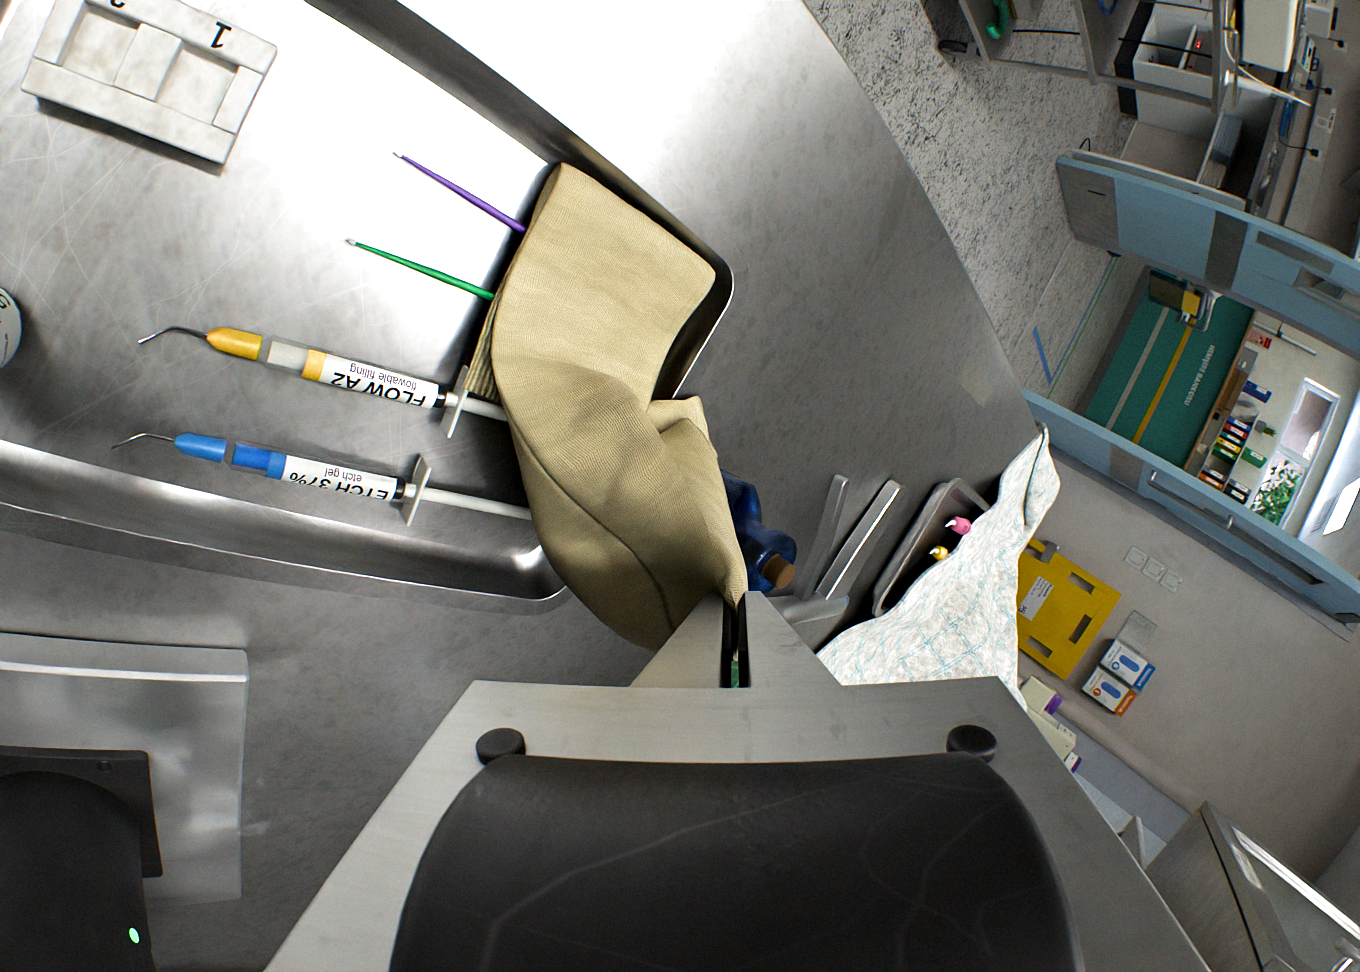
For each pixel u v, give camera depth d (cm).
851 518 40.5
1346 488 379.9
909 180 26.2
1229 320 361.6
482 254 15.6
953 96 152.4
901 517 46.8
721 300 20.9
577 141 14.4
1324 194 171.0
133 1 5.9
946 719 6.7
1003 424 53.5
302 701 18.8
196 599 14.4
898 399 36.5
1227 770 180.6
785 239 23.2
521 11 12.4
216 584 14.7
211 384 12.1
